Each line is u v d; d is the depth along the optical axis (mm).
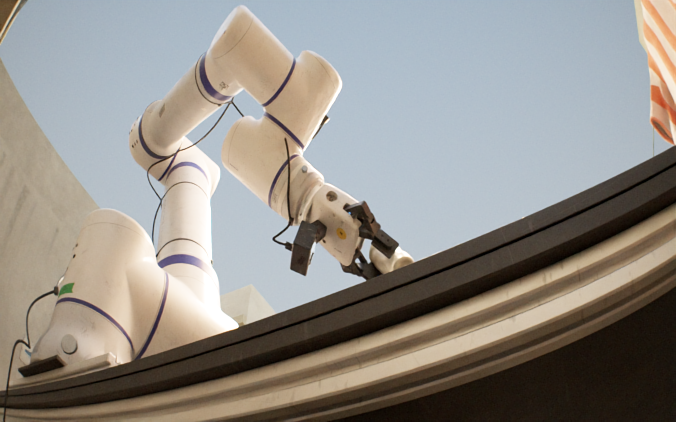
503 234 284
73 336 558
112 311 642
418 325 293
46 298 3142
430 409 386
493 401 381
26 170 3188
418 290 296
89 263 657
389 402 303
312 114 874
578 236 255
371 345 303
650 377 390
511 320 261
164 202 1111
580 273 254
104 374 420
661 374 392
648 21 983
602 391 390
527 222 279
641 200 240
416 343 296
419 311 296
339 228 816
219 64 816
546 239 266
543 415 410
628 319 312
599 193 260
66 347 543
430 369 276
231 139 868
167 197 1112
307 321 328
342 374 301
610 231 250
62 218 3535
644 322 317
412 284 301
